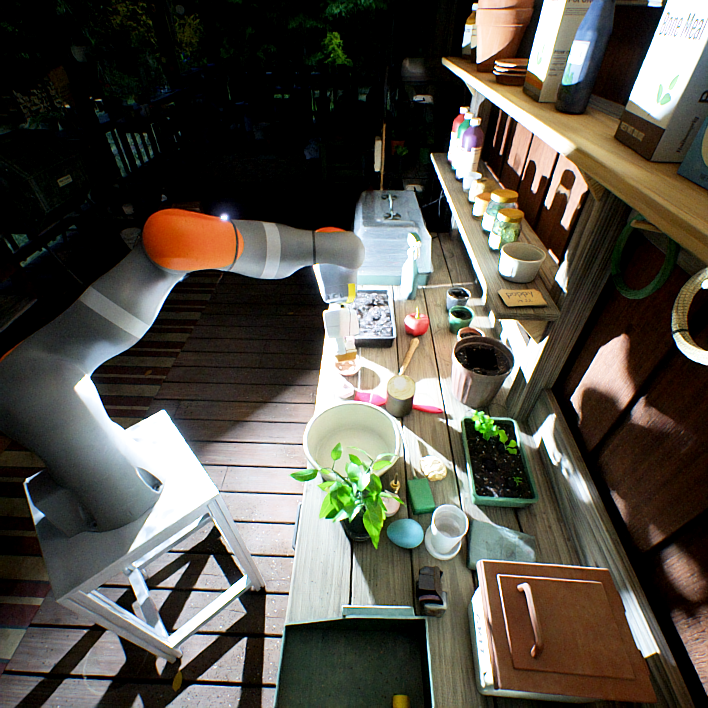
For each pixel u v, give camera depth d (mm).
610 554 693
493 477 894
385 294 1466
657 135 436
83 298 742
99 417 774
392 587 765
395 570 788
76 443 740
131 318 764
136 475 931
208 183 5056
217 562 1608
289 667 667
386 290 1465
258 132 6071
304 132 6761
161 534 934
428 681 600
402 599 749
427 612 712
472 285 1593
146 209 4116
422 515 874
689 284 491
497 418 1009
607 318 791
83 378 762
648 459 667
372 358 1263
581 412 879
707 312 569
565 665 512
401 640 696
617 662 514
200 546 1657
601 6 566
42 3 3347
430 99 1926
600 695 492
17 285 3218
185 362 2514
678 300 507
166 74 5683
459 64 1256
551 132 575
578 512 801
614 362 766
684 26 403
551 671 508
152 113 4549
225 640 1408
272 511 1773
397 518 869
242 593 1428
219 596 1392
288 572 1580
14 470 1919
